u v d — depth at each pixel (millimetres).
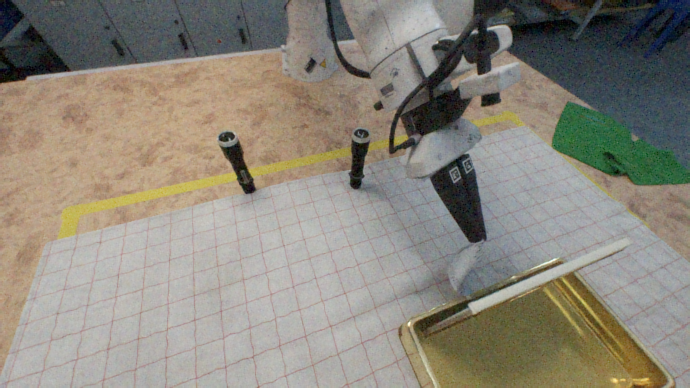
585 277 452
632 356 350
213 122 657
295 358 361
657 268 468
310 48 721
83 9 1449
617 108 2071
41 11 1402
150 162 568
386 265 449
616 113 2028
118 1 1470
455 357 364
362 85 792
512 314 402
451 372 353
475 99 774
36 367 342
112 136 611
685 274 463
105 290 404
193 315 388
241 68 821
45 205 491
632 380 355
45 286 403
